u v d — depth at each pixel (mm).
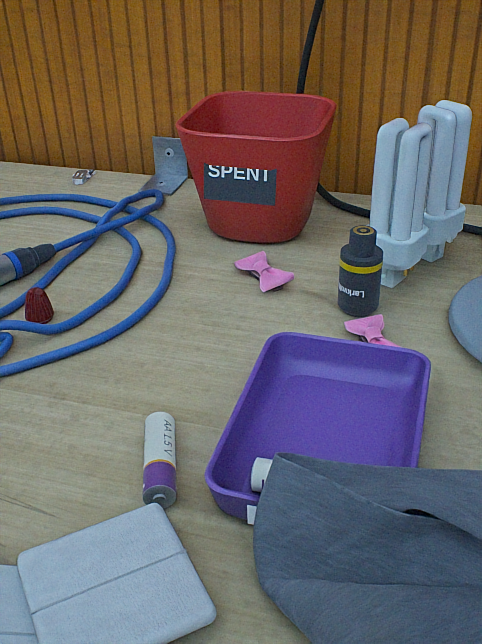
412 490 274
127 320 429
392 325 427
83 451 345
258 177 474
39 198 589
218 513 310
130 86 614
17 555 295
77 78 624
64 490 324
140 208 576
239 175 477
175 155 617
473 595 248
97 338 415
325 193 571
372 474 294
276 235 507
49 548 280
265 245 517
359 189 603
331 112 495
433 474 292
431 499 263
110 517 310
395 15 524
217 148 469
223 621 267
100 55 607
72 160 670
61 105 643
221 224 513
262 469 307
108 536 284
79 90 630
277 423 351
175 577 267
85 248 514
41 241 532
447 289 459
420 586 253
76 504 317
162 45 586
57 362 405
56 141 664
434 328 423
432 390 375
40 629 251
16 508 316
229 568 286
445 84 539
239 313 443
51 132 661
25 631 258
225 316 440
